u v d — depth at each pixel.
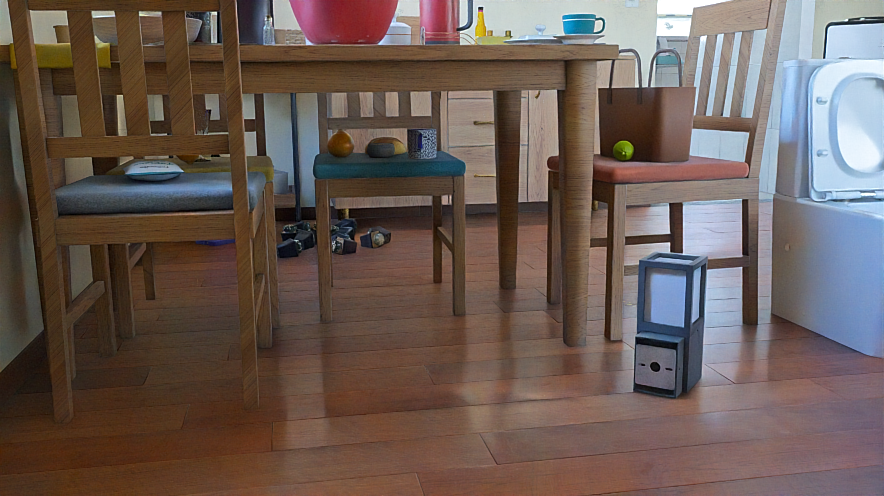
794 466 1.440
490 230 3.920
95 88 1.575
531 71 1.975
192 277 2.984
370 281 2.889
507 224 2.714
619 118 2.326
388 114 3.868
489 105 3.950
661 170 2.123
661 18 8.363
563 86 1.996
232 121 1.618
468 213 4.456
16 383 1.851
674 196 2.154
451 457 1.491
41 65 1.720
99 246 2.031
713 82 5.798
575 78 1.990
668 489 1.363
